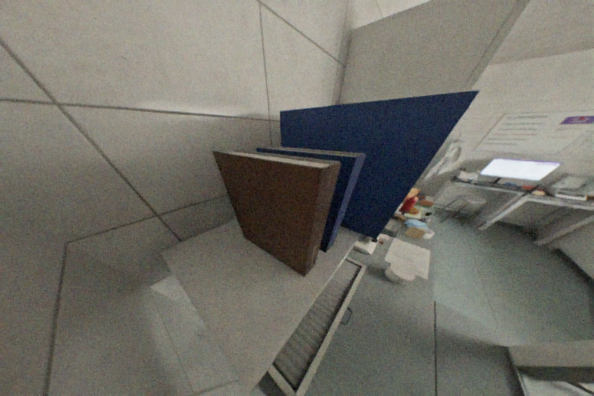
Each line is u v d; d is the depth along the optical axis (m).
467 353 0.508
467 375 0.462
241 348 0.160
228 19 0.211
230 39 0.223
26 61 0.129
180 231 0.303
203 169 0.281
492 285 1.495
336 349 0.515
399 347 0.521
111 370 0.121
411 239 1.049
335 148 0.267
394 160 0.222
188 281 0.231
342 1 0.339
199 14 0.189
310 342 0.520
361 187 0.278
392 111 0.193
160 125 0.209
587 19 1.050
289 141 0.321
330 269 0.253
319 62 0.370
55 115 0.149
